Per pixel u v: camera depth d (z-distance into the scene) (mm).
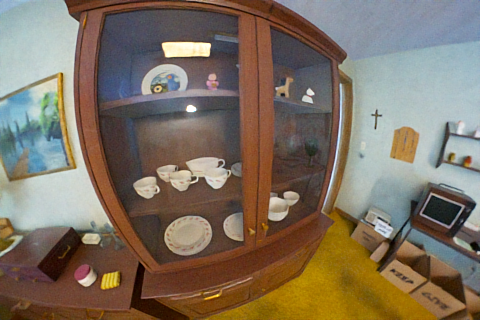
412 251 438
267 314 541
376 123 991
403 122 683
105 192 208
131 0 93
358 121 1231
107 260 281
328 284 681
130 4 99
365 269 666
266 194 426
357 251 906
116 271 256
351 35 608
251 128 336
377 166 1056
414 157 610
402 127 701
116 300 155
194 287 313
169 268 350
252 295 574
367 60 843
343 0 307
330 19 522
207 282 343
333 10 423
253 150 357
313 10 486
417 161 583
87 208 389
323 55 380
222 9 196
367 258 769
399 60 508
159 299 271
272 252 489
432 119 387
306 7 475
